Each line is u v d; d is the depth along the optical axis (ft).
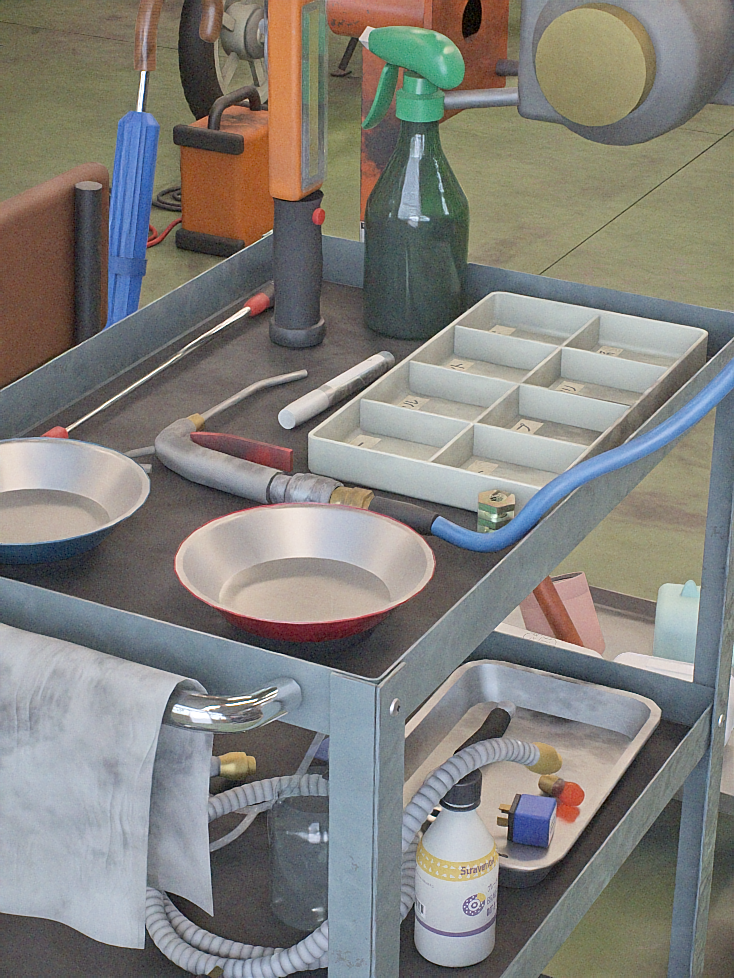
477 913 5.009
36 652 3.953
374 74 7.685
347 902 4.141
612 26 6.937
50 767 3.958
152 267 13.281
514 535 4.530
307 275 5.501
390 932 4.198
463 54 7.533
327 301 5.862
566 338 5.631
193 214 13.459
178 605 4.411
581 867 5.417
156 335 5.564
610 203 14.420
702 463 10.990
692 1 7.032
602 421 5.124
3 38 17.755
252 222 13.436
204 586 4.310
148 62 8.169
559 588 8.426
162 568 4.546
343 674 3.964
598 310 5.579
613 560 10.078
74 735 3.910
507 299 5.677
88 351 5.309
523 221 14.091
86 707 3.896
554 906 5.084
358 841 4.074
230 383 5.379
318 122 5.397
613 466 4.444
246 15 14.714
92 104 16.199
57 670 3.927
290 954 4.857
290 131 5.332
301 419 5.120
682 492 10.702
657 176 14.920
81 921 4.083
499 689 6.067
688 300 12.926
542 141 15.565
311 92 5.331
